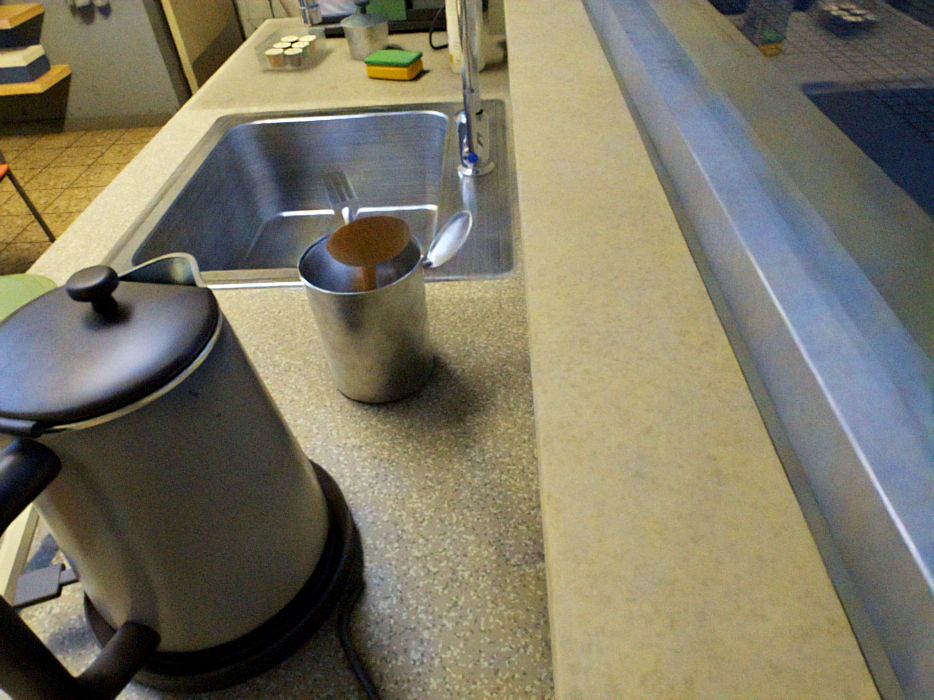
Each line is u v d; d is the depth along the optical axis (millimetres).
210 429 318
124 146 3420
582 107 559
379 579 444
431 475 509
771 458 264
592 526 246
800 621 213
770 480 256
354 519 482
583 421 286
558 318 342
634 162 474
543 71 635
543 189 451
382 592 437
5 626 266
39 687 288
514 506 482
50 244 2673
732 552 234
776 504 248
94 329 307
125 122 3591
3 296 590
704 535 240
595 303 350
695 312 339
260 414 356
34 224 2817
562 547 240
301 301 697
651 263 375
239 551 356
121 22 3253
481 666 396
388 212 1180
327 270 567
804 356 256
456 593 433
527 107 567
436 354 617
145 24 3257
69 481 295
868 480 211
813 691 197
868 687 197
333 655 406
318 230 1147
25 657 278
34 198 3014
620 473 264
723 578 227
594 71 626
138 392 283
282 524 378
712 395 293
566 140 510
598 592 226
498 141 970
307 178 1161
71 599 447
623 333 330
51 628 431
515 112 560
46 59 3305
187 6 3579
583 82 605
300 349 636
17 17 3032
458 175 894
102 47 3336
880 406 232
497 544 459
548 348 324
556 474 265
